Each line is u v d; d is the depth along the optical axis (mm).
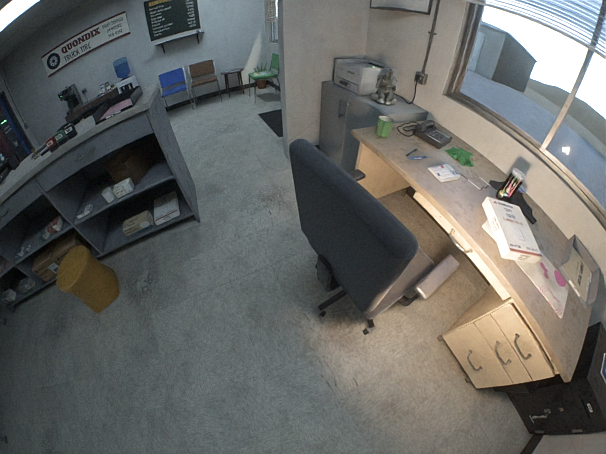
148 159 1257
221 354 1049
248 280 1344
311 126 1957
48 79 1357
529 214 760
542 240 667
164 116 1210
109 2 1225
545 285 527
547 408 513
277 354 1075
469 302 1247
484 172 944
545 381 590
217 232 1570
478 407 810
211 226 1603
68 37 1158
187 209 1550
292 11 1063
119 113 766
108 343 962
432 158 968
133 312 1129
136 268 1336
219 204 1749
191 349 1045
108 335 995
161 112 1135
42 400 498
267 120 2754
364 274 526
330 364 1049
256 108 3073
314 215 647
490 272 645
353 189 438
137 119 850
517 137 847
